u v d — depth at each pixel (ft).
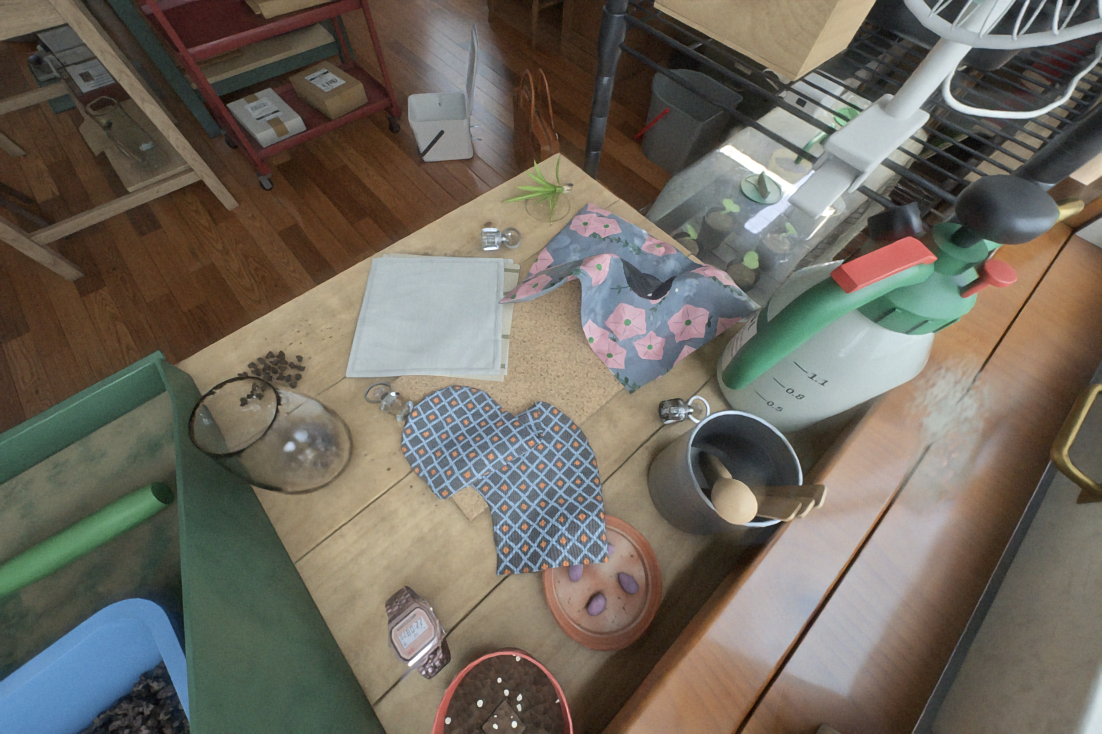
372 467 1.199
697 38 1.359
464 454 1.160
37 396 3.954
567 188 1.720
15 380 4.021
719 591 0.901
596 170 1.997
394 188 5.465
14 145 5.372
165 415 1.234
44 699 0.725
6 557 1.047
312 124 5.352
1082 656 0.672
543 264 1.560
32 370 4.076
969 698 0.752
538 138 4.576
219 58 5.520
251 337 1.384
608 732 0.782
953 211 4.387
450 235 1.631
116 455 1.174
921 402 1.089
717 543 1.140
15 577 0.904
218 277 4.684
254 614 0.805
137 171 4.543
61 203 5.114
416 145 5.889
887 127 1.074
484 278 1.522
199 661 0.624
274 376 1.322
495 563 1.096
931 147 1.134
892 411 1.074
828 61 1.319
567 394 1.314
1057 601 0.768
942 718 0.760
